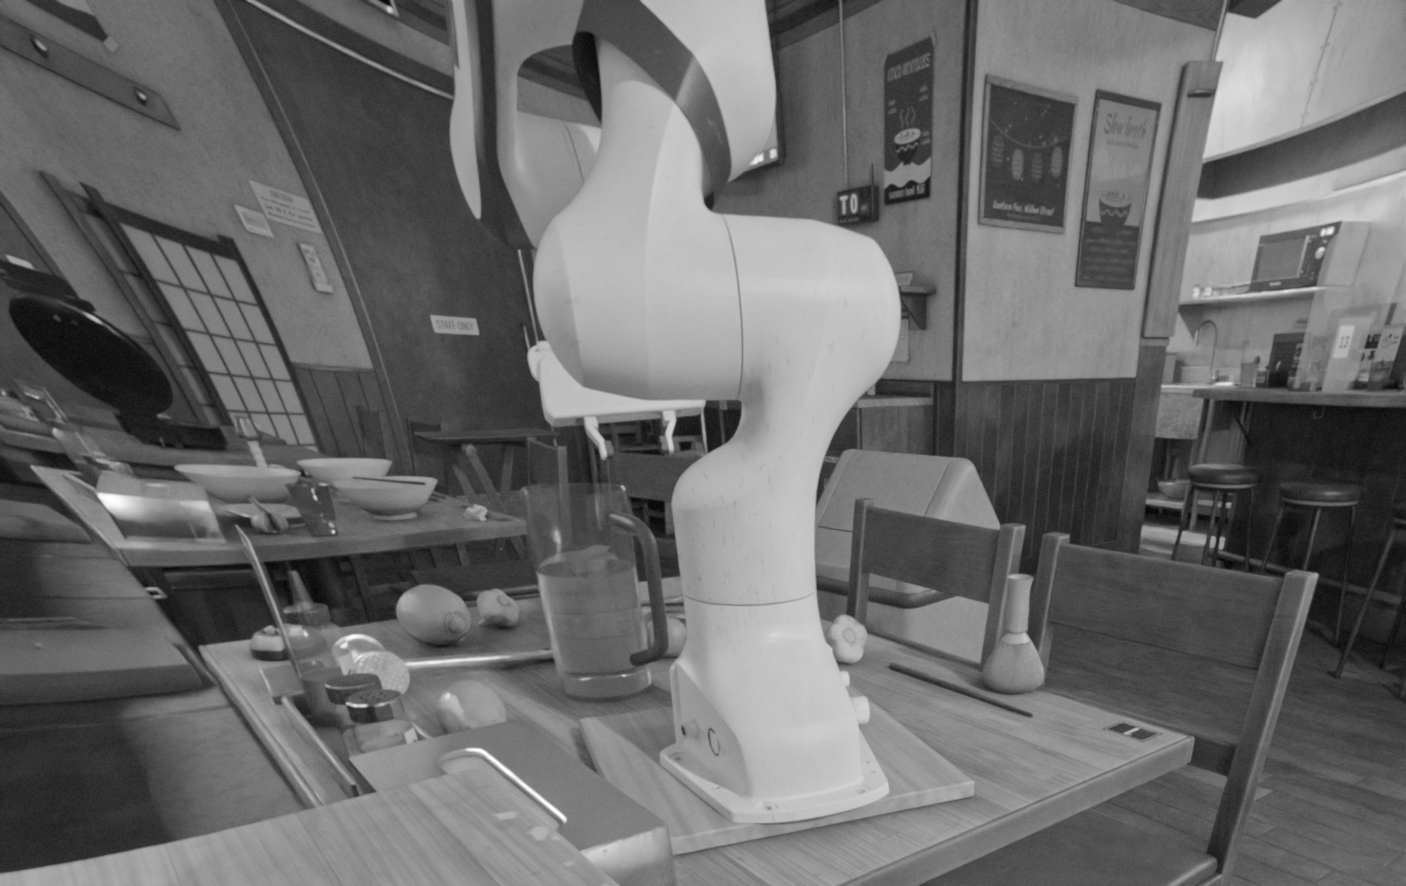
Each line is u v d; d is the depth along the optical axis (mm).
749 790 693
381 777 624
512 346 5351
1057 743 866
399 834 266
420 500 2002
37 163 4263
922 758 793
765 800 693
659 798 718
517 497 5684
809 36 4074
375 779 621
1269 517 4093
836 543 1849
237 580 3616
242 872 246
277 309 4649
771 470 651
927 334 4076
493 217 967
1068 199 4034
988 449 4312
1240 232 5735
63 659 1776
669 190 574
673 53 565
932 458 1783
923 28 3635
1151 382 4835
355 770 640
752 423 662
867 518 1604
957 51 3547
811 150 4247
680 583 1465
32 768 1459
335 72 4644
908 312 4111
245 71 4465
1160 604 1194
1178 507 6038
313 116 4627
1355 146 5815
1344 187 6486
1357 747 2704
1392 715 2944
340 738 854
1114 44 3935
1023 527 1360
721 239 588
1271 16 4845
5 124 4225
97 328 2786
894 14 3720
